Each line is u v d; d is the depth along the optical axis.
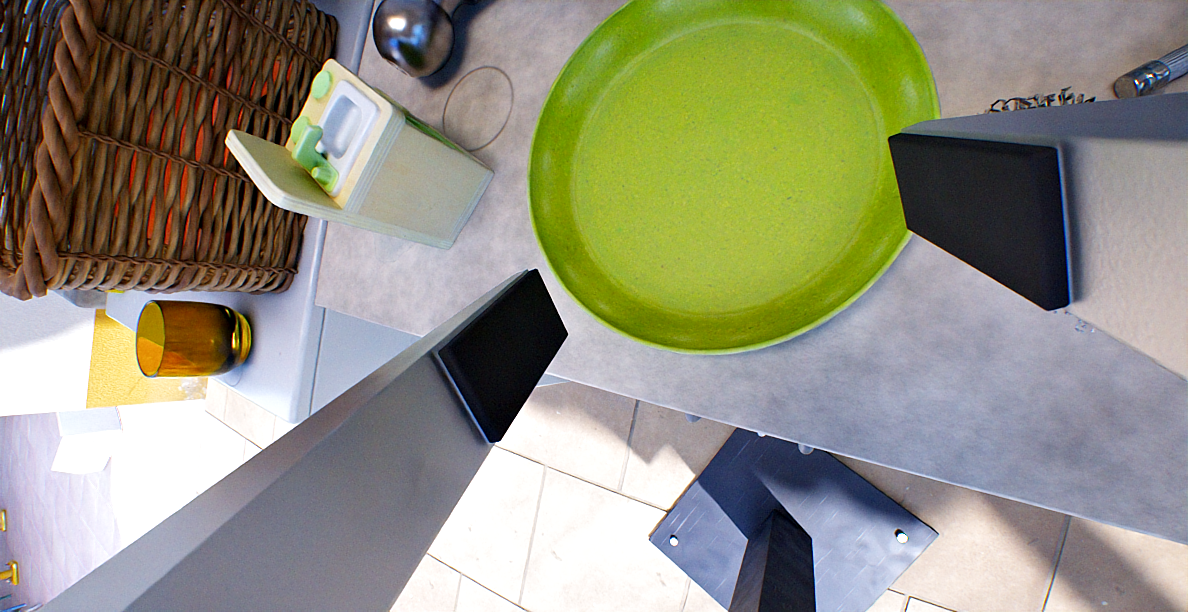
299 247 0.433
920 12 0.204
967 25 0.195
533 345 0.072
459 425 0.054
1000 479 0.183
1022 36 0.185
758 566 0.760
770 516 0.966
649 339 0.230
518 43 0.312
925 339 0.199
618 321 0.243
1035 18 0.183
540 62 0.303
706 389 0.244
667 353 0.254
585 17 0.289
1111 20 0.170
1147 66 0.157
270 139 0.383
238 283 0.391
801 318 0.205
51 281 0.273
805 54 0.223
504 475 1.324
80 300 0.688
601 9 0.284
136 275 0.314
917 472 0.198
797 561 0.802
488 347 0.061
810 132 0.221
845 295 0.193
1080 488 0.170
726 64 0.241
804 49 0.223
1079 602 0.741
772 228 0.227
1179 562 0.681
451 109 0.337
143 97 0.294
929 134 0.051
